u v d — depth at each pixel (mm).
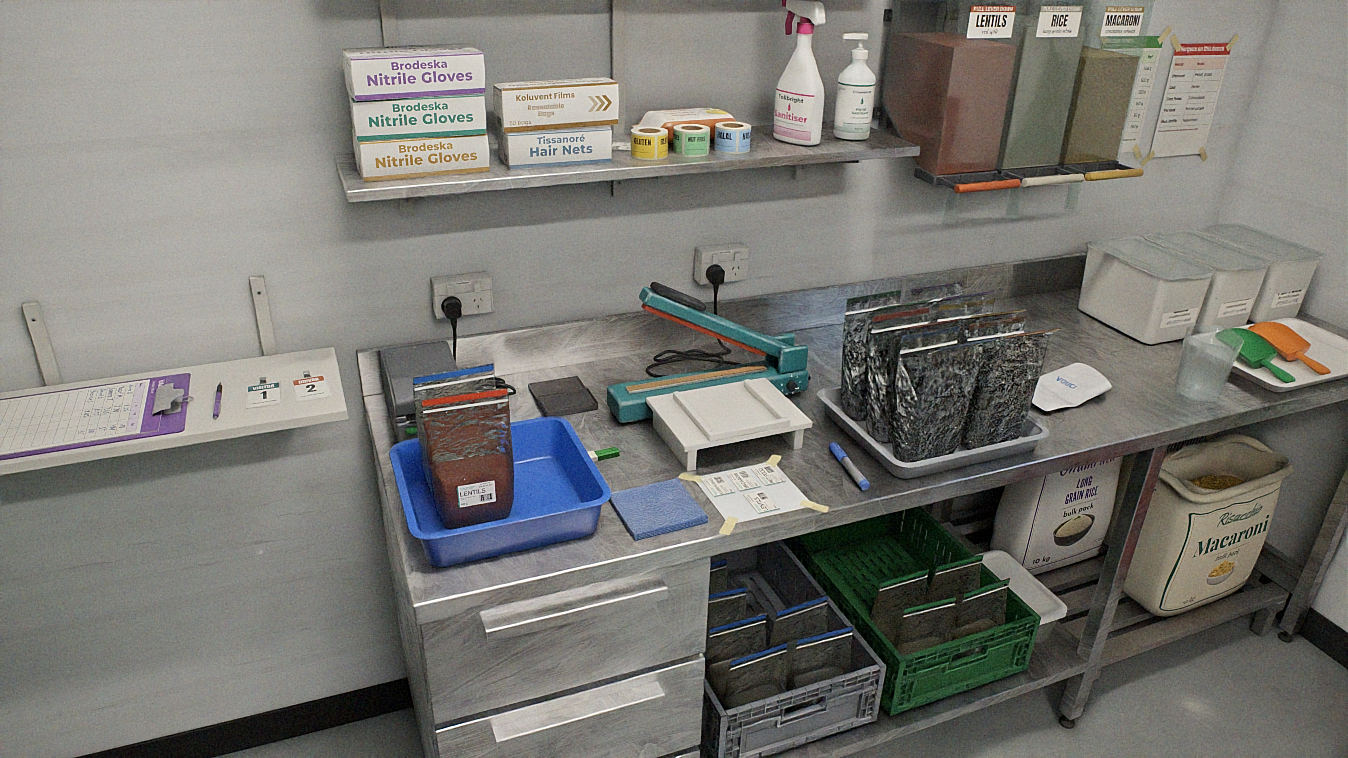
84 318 1665
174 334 1739
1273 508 2455
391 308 1880
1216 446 2510
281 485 1955
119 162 1579
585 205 1943
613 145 1793
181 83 1564
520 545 1474
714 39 1892
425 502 1589
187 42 1541
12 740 1969
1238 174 2626
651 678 1662
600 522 1557
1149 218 2599
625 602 1512
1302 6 2374
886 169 2189
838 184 2157
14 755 1987
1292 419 2586
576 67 1811
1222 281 2246
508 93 1570
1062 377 2035
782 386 1941
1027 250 2473
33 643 1894
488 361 1992
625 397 1829
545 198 1904
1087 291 2391
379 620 2200
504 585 1410
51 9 1447
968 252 2397
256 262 1741
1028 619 2105
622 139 1846
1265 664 2543
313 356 1809
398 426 1707
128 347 1717
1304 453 2567
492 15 1710
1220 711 2388
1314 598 2598
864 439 1774
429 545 1409
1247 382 2085
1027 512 2497
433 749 1590
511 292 1965
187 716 2113
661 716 1717
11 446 1478
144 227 1639
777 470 1708
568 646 1553
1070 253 2539
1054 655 2242
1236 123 2570
